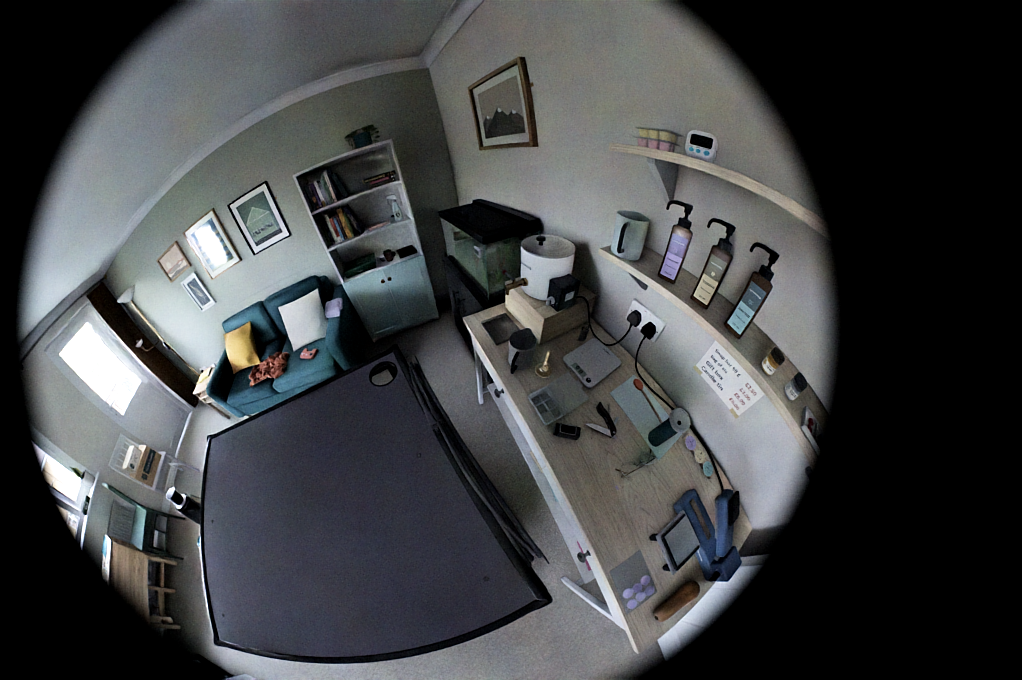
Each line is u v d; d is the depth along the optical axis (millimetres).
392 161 1329
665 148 186
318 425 400
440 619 125
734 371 213
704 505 170
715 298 240
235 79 410
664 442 359
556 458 464
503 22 327
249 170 1121
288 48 400
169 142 465
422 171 1553
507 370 712
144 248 975
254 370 1450
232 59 273
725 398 236
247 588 131
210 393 1271
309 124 1078
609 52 175
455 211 1186
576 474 415
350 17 339
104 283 777
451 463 302
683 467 281
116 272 865
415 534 230
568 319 710
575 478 408
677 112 150
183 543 607
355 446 355
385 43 632
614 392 533
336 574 183
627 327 610
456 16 422
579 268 777
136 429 955
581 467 423
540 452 502
